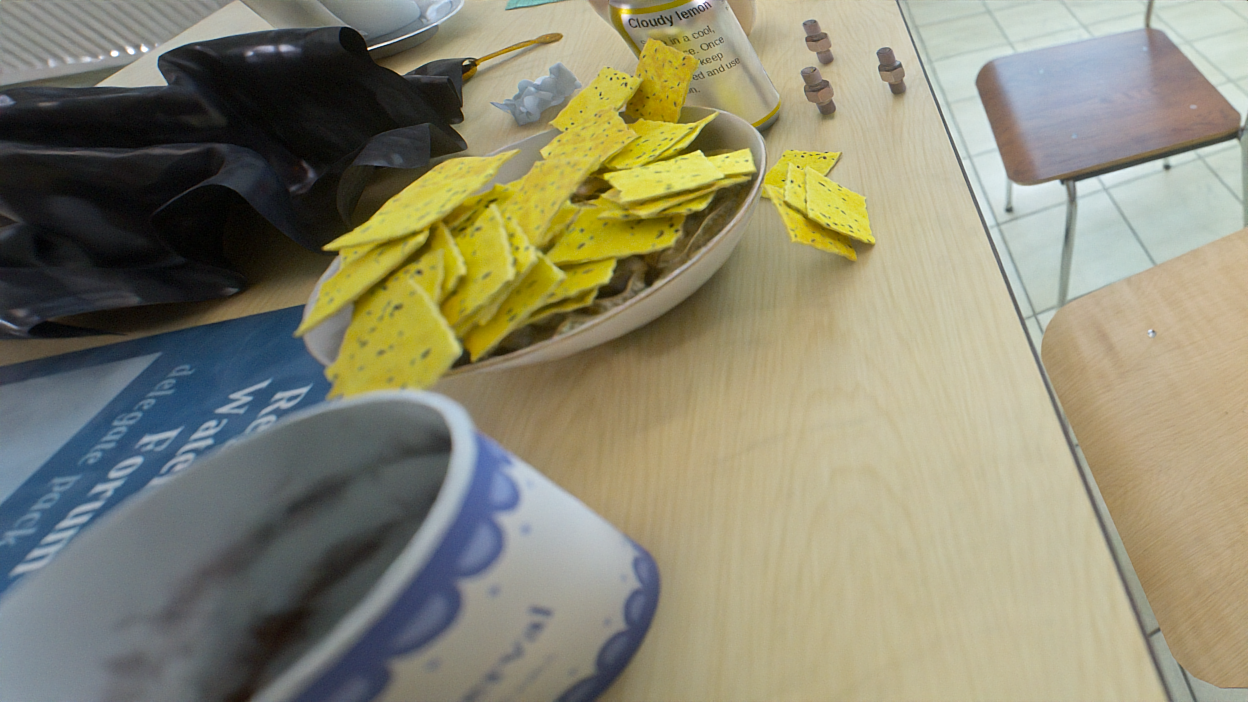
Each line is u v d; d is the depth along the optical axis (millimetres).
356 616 120
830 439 255
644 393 273
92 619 132
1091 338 622
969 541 224
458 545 139
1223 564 464
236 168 307
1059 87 996
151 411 267
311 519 163
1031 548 222
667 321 303
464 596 141
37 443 257
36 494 240
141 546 139
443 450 174
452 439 171
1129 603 209
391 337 217
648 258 286
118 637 134
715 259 280
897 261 331
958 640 201
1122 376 588
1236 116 921
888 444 253
